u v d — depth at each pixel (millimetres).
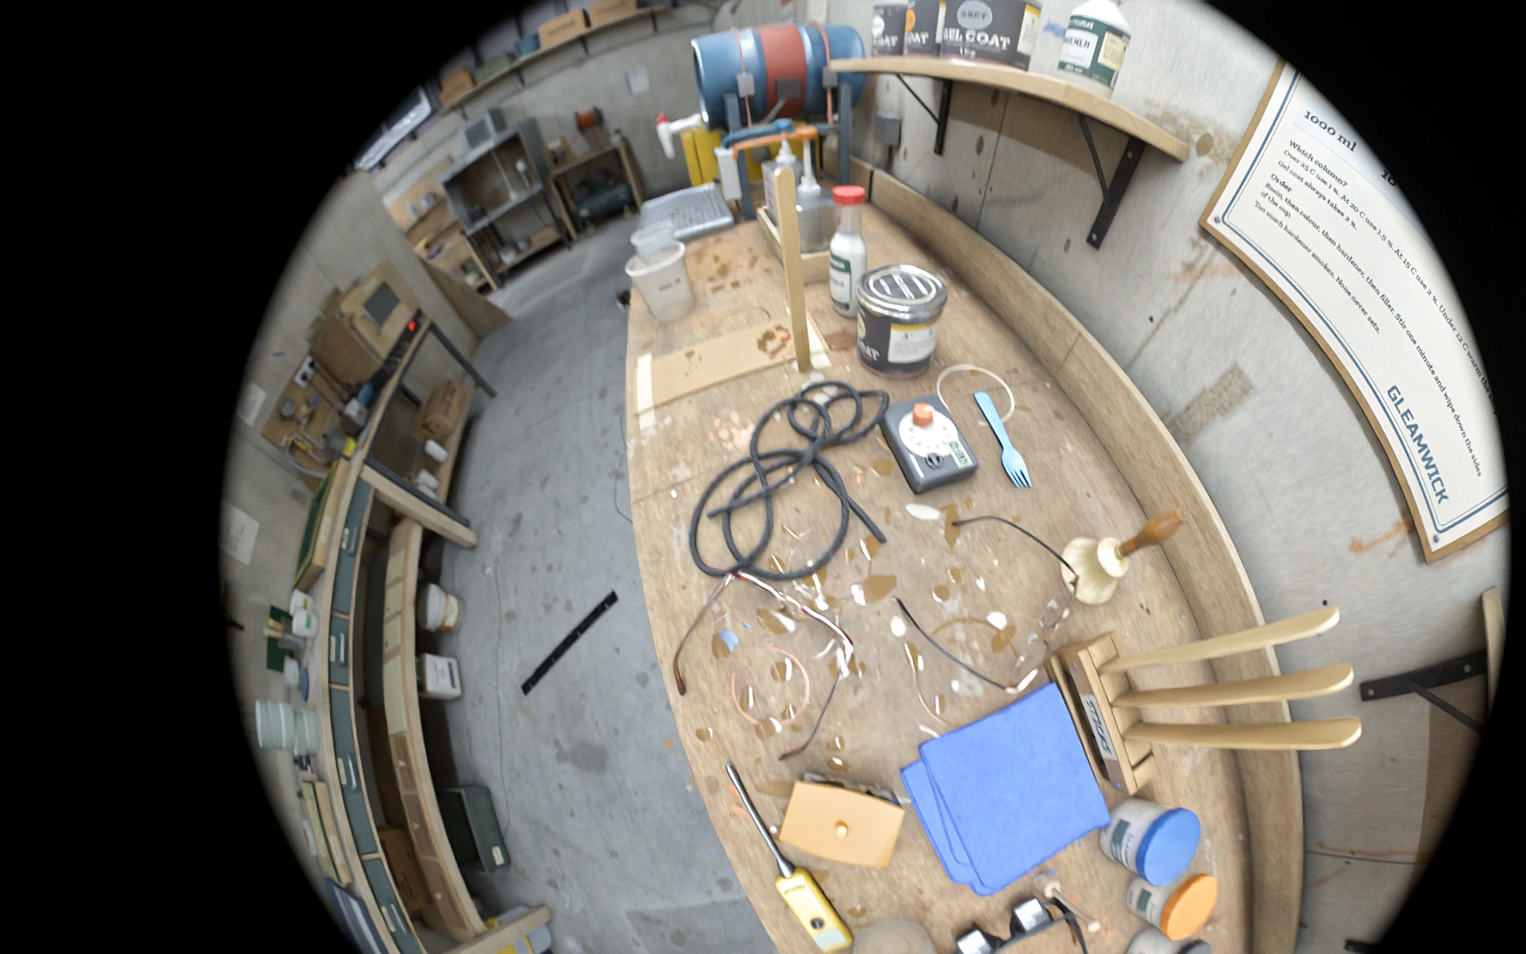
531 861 825
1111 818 287
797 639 362
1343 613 180
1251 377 236
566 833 909
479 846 681
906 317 380
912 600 379
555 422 1546
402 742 573
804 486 419
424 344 1233
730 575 341
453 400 1296
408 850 394
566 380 1657
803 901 253
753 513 406
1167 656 209
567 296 2025
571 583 1261
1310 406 178
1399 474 93
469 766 924
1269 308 178
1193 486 334
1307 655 231
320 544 344
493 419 1574
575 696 1111
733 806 301
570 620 1210
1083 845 288
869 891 275
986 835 290
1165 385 357
